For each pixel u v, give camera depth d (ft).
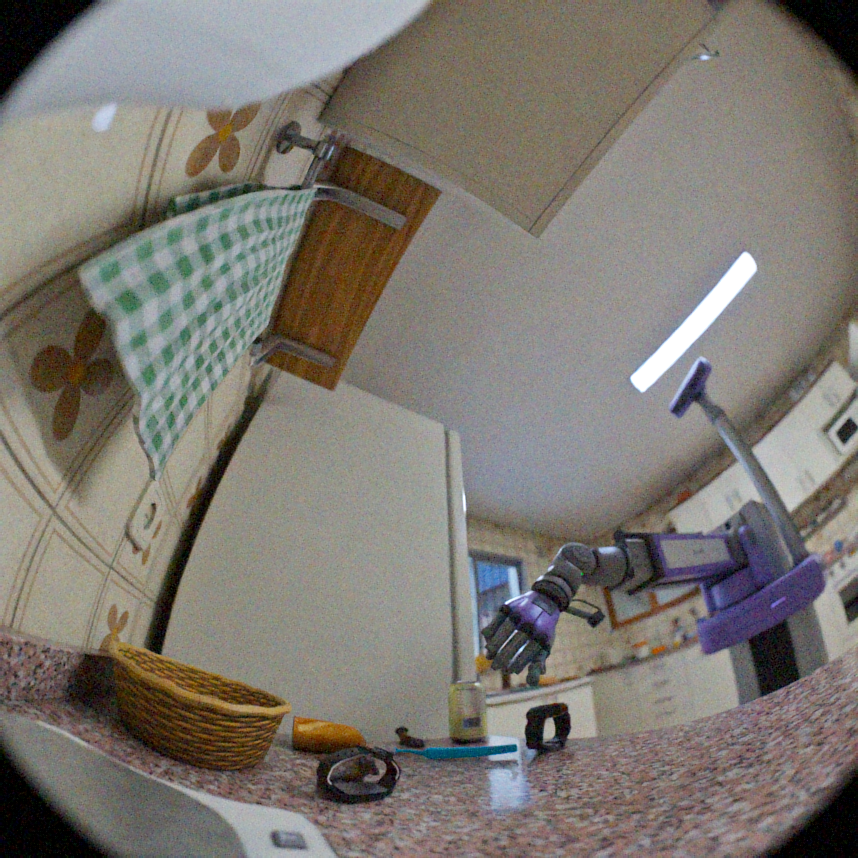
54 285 0.213
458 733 1.090
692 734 0.399
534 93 0.733
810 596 0.741
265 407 2.288
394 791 0.452
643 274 4.269
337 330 2.149
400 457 2.772
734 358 5.278
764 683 0.942
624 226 3.740
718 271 3.948
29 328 0.184
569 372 5.765
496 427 6.776
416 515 2.444
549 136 0.869
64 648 0.233
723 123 1.921
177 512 1.292
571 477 8.171
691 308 4.587
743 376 5.622
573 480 8.277
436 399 6.215
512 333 5.207
